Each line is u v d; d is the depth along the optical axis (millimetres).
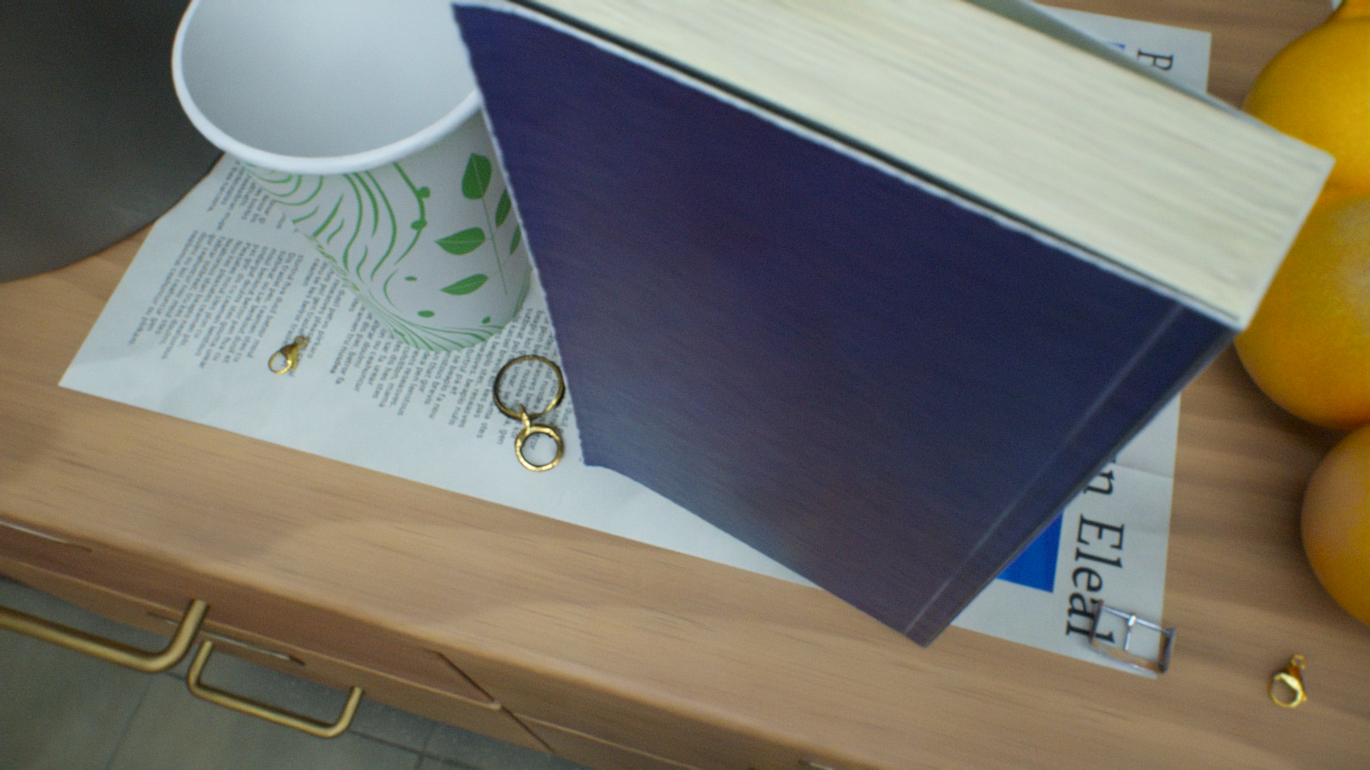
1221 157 124
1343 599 254
